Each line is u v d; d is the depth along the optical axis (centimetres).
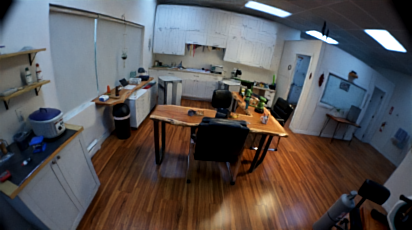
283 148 299.6
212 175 212.9
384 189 94.3
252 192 191.6
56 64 118.3
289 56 409.3
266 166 243.2
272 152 282.0
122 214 136.5
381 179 218.1
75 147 107.3
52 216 72.6
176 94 323.2
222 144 161.7
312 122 360.8
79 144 112.9
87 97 190.2
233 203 173.7
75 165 107.2
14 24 52.7
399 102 274.8
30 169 59.9
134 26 287.5
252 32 394.6
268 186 203.2
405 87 248.1
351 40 279.2
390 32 132.1
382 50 217.6
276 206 171.9
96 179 141.1
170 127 314.3
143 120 307.9
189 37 404.1
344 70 286.4
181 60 474.0
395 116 290.5
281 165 248.9
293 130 374.9
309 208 167.3
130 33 279.5
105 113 237.0
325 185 207.4
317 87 313.8
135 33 302.6
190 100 474.3
